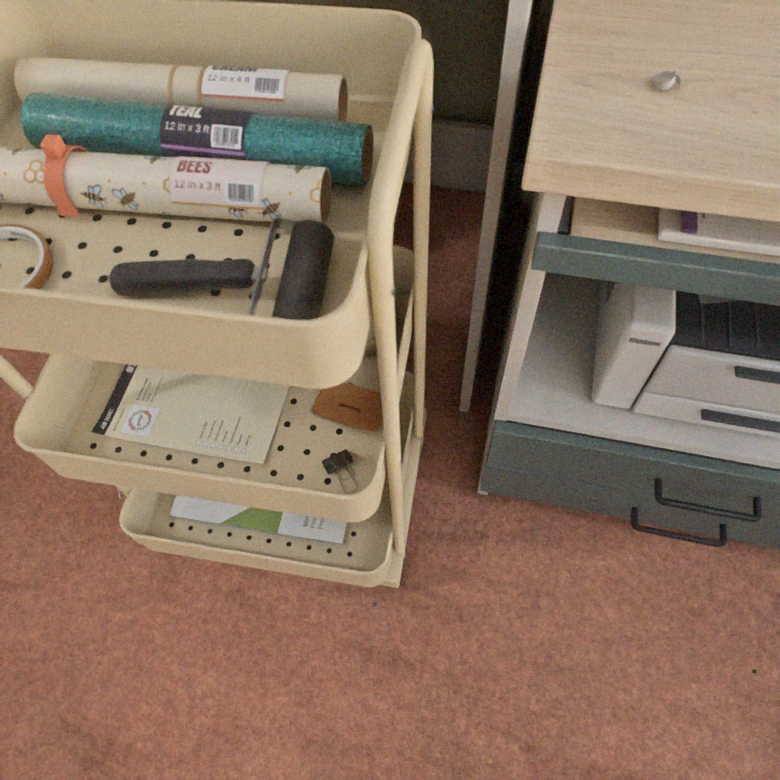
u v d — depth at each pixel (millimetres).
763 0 583
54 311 434
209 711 984
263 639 1033
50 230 559
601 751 935
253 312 470
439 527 1112
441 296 1362
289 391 806
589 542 1088
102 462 676
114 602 1072
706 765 921
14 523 1150
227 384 811
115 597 1076
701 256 559
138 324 430
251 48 608
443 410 1226
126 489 964
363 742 954
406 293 871
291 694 991
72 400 795
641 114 513
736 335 739
